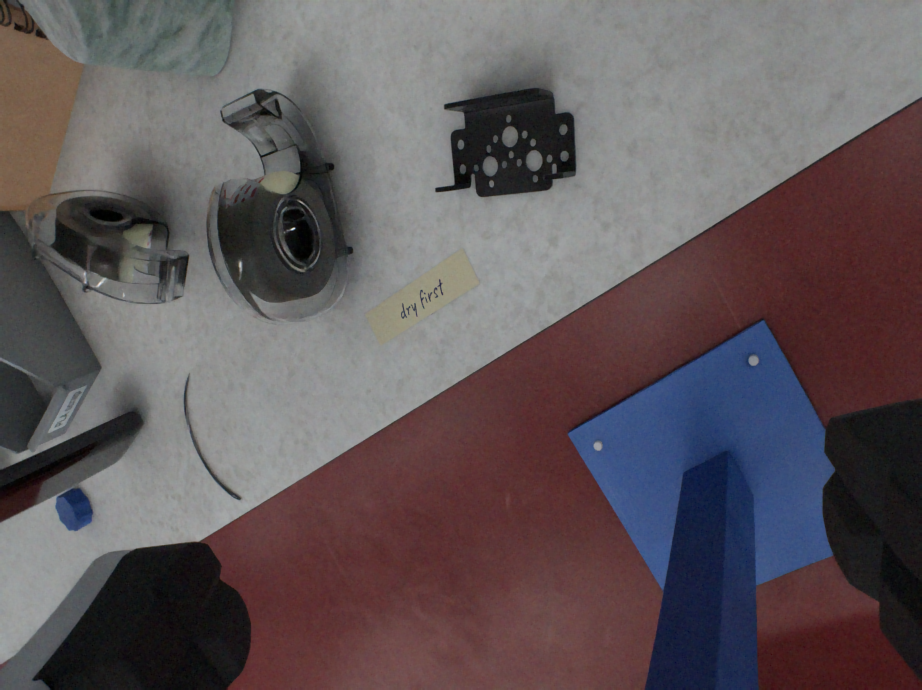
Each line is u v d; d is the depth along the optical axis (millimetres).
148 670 56
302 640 1864
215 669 68
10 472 334
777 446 1078
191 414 399
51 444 504
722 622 710
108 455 408
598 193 246
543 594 1408
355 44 276
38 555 573
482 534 1441
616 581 1313
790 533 1106
